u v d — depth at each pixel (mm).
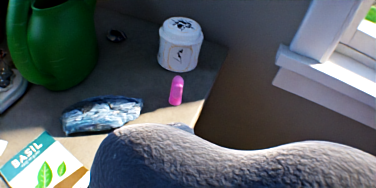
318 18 349
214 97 606
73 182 223
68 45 277
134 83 351
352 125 474
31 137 253
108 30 451
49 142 251
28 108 283
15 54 208
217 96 599
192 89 361
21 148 239
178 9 473
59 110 292
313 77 399
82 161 246
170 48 352
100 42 417
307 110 507
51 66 277
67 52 281
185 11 470
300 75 442
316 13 345
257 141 655
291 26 397
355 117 442
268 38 434
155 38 451
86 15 301
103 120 267
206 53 439
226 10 432
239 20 435
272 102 537
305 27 370
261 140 645
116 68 370
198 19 471
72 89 323
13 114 271
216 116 653
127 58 393
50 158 237
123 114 282
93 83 338
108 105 284
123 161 53
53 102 299
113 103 285
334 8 327
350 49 442
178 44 342
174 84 302
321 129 525
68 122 256
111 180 54
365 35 410
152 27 482
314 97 460
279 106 536
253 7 405
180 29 344
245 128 638
